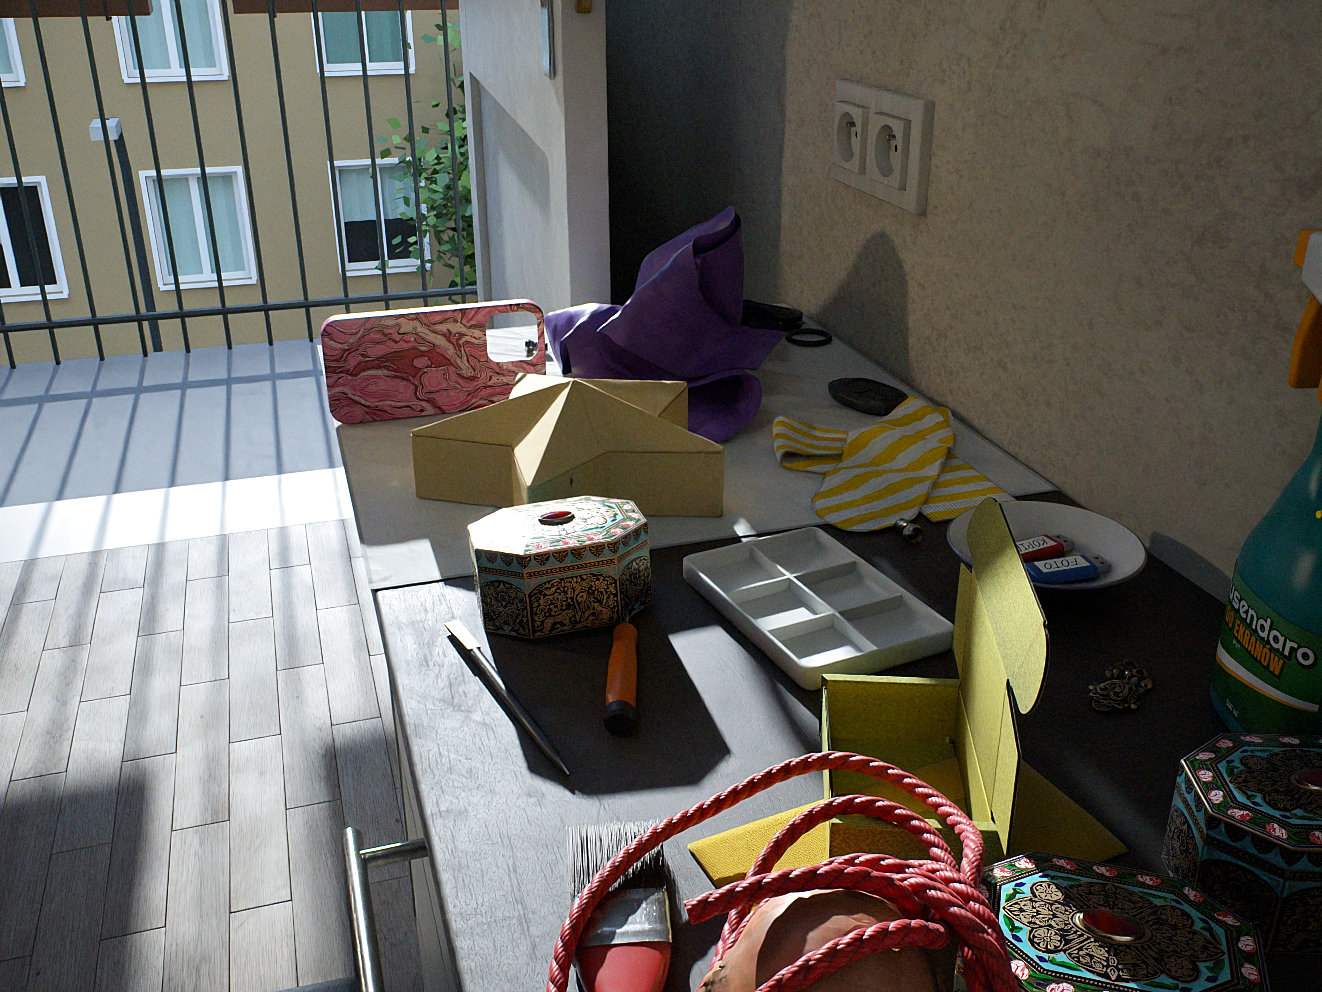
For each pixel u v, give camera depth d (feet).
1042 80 2.632
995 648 1.574
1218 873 1.529
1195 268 2.268
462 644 2.134
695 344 3.359
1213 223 2.211
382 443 2.983
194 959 4.658
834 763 1.676
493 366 3.144
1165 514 2.431
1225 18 2.125
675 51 4.839
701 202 4.771
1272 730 1.811
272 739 5.898
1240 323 2.179
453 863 1.662
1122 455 2.534
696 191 4.810
